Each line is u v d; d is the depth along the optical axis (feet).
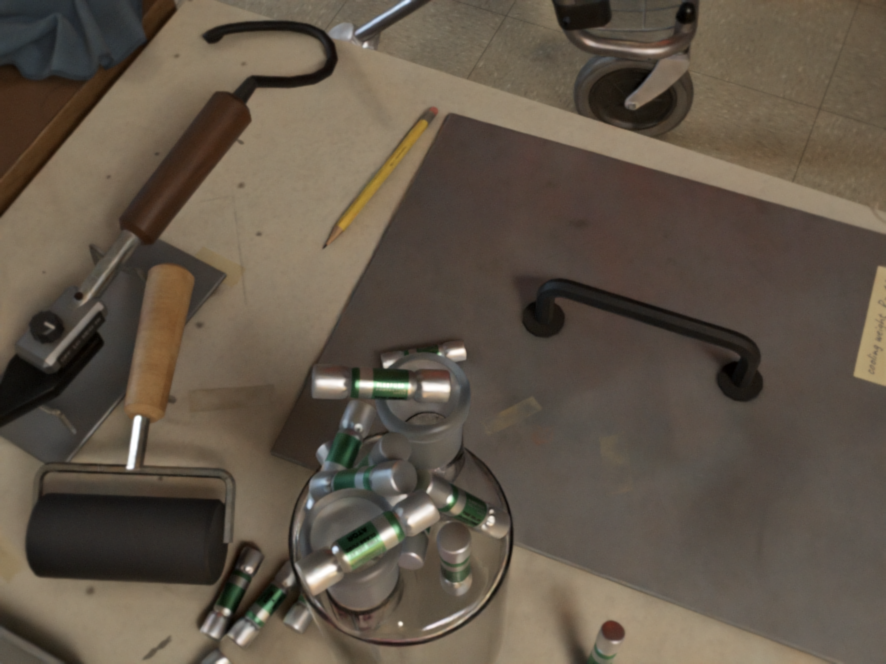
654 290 2.239
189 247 2.359
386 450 1.284
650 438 2.055
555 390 2.117
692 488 1.997
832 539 1.936
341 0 6.633
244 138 2.528
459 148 2.466
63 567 1.853
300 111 2.570
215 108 2.216
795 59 6.250
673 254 2.288
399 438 1.298
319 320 2.245
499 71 6.262
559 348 2.169
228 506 1.903
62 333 2.051
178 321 2.038
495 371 2.145
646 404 2.095
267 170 2.473
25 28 2.630
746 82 6.160
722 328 2.001
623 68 5.471
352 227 2.376
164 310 2.026
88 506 1.871
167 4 2.842
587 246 2.305
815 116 6.005
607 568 1.919
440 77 2.618
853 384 2.106
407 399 1.310
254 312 2.261
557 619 1.891
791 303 2.212
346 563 1.175
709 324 2.006
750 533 1.946
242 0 6.659
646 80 5.477
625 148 2.478
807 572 1.904
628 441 2.053
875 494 1.980
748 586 1.893
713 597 1.885
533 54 6.330
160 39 2.719
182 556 1.829
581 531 1.958
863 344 2.153
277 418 2.123
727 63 6.247
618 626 1.710
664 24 6.438
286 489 2.040
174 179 2.160
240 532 1.996
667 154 2.465
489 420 2.086
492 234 2.330
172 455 2.086
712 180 2.420
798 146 5.889
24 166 2.537
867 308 2.200
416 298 2.245
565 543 1.946
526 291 2.247
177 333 2.031
